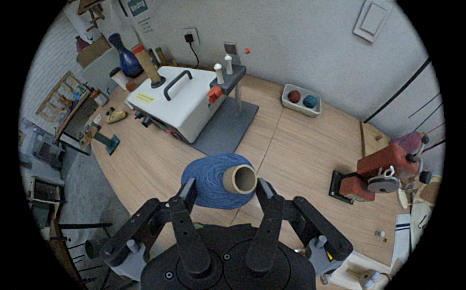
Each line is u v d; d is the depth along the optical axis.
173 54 0.578
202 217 0.258
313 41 0.254
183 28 0.401
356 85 0.270
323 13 0.172
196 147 0.335
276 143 0.336
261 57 0.399
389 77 0.167
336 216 0.218
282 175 0.292
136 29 0.466
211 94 0.184
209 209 0.267
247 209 0.261
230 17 0.303
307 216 0.062
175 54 0.573
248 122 0.360
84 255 0.560
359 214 0.202
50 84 0.597
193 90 0.300
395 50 0.107
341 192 0.208
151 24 0.414
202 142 0.341
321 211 0.233
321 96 0.396
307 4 0.174
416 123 0.156
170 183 0.303
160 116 0.270
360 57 0.199
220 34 0.379
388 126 0.266
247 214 0.255
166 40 0.496
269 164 0.309
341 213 0.218
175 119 0.257
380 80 0.197
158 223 0.073
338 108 0.381
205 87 0.300
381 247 0.125
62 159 1.431
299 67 0.355
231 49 0.174
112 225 0.874
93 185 1.122
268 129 0.359
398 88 0.161
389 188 0.107
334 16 0.161
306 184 0.272
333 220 0.214
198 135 0.353
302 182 0.276
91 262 0.539
